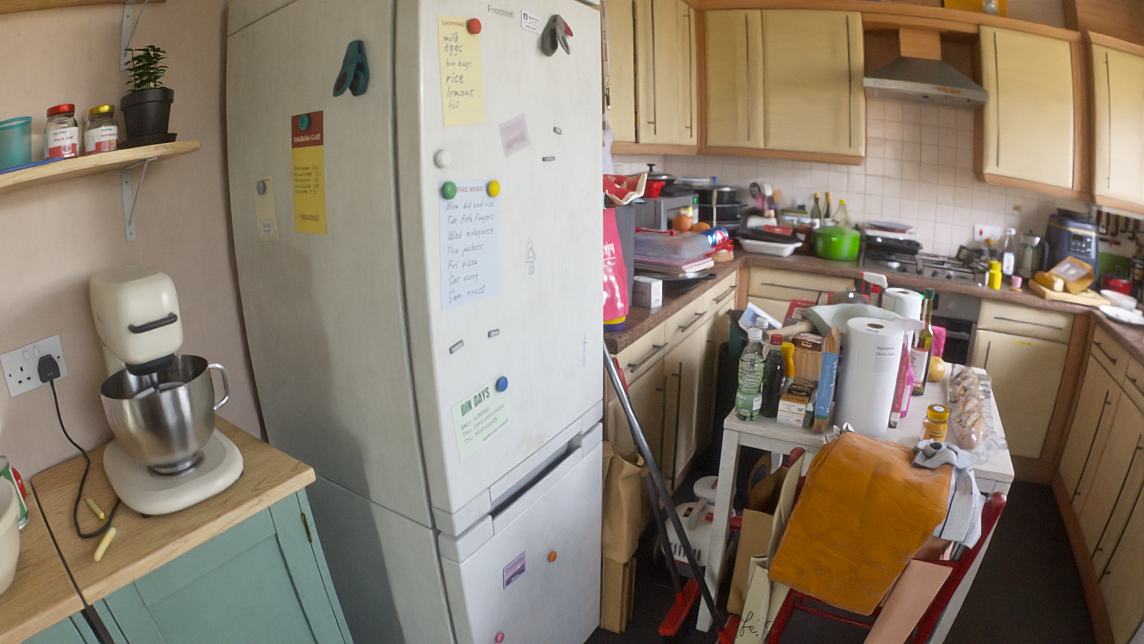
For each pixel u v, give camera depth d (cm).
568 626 142.0
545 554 124.7
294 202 93.8
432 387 87.2
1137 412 122.7
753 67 252.9
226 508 73.8
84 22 68.6
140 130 76.3
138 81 84.1
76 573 52.5
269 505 79.6
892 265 237.2
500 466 104.5
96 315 71.6
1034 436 202.6
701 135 276.5
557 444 122.3
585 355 127.6
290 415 113.6
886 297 164.0
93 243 83.2
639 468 144.2
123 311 63.0
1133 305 164.9
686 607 158.9
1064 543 164.1
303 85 85.7
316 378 103.8
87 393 85.1
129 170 87.2
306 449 113.9
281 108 90.1
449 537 97.3
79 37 68.8
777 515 110.8
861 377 122.1
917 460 100.2
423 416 90.2
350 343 95.1
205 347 110.9
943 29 202.6
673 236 209.9
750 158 296.7
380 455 99.5
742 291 262.4
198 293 107.7
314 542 92.1
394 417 94.2
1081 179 182.6
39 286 73.4
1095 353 168.6
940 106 235.7
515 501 111.5
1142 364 119.8
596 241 124.9
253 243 104.6
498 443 103.1
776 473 175.2
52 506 65.0
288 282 100.8
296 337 104.0
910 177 255.2
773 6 237.6
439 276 83.8
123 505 69.9
